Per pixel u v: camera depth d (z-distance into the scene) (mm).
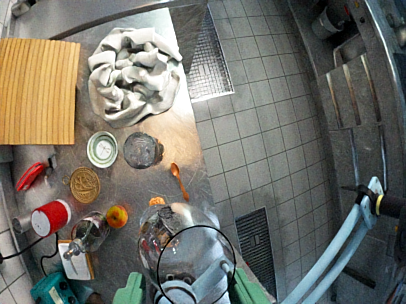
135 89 525
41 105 453
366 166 1081
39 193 500
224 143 1504
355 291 1109
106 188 530
